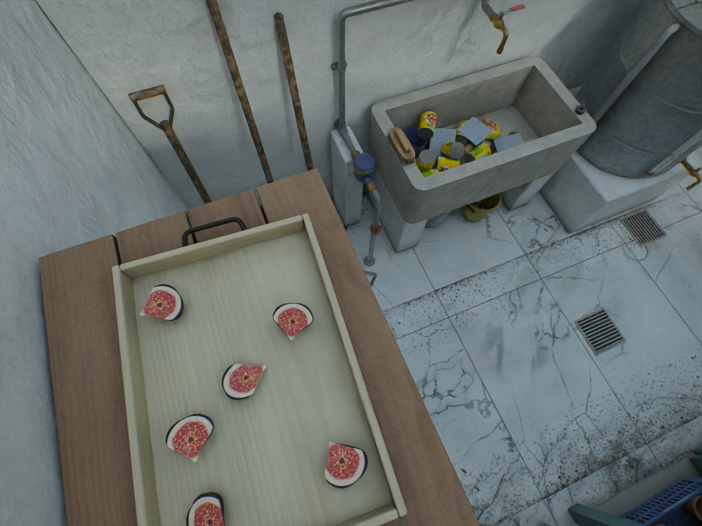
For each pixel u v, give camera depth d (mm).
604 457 1787
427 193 1522
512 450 1791
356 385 468
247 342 509
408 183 1539
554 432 1826
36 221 602
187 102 1330
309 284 542
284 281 543
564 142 1606
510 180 1754
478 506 1701
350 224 2215
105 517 434
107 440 465
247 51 1251
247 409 476
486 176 1603
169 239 572
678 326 2045
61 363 499
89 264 553
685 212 2326
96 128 1019
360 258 2159
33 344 497
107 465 454
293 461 455
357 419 475
